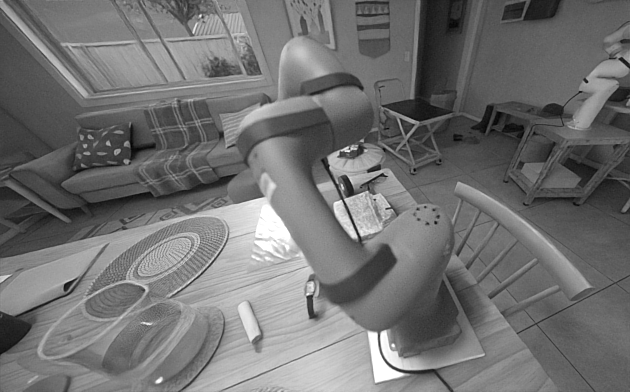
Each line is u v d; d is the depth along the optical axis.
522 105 2.368
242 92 2.305
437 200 1.699
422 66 4.340
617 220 1.398
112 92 2.025
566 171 1.527
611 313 0.950
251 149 0.172
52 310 0.444
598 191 1.656
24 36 1.613
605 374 0.785
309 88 0.213
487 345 0.343
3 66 1.671
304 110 0.194
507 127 2.416
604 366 0.804
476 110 3.186
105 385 0.334
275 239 0.568
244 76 2.301
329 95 0.220
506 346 0.340
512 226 0.533
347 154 1.311
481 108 3.082
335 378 0.322
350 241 0.175
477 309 0.389
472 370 0.319
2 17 1.531
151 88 2.100
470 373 0.316
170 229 0.625
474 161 2.187
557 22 1.956
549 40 2.052
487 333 0.357
